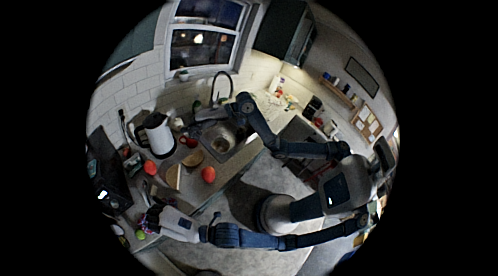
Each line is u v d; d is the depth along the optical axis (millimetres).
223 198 1307
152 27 100
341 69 884
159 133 431
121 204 220
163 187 436
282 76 1555
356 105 954
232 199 1329
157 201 282
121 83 263
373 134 845
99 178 120
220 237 238
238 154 697
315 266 661
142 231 230
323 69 1081
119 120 357
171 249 664
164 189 432
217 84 866
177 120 637
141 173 425
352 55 621
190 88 690
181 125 654
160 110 600
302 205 954
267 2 394
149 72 376
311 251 909
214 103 882
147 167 406
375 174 309
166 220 215
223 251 851
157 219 204
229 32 609
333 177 519
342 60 795
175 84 562
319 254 840
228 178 579
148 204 346
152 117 412
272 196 1273
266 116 1003
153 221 200
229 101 1045
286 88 1621
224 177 576
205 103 917
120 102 316
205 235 236
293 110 1386
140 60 282
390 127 502
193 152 617
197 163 554
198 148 644
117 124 355
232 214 1199
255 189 1502
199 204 448
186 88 663
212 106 881
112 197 167
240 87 1140
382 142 221
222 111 432
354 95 860
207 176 491
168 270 341
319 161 1785
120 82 253
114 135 359
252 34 677
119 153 415
